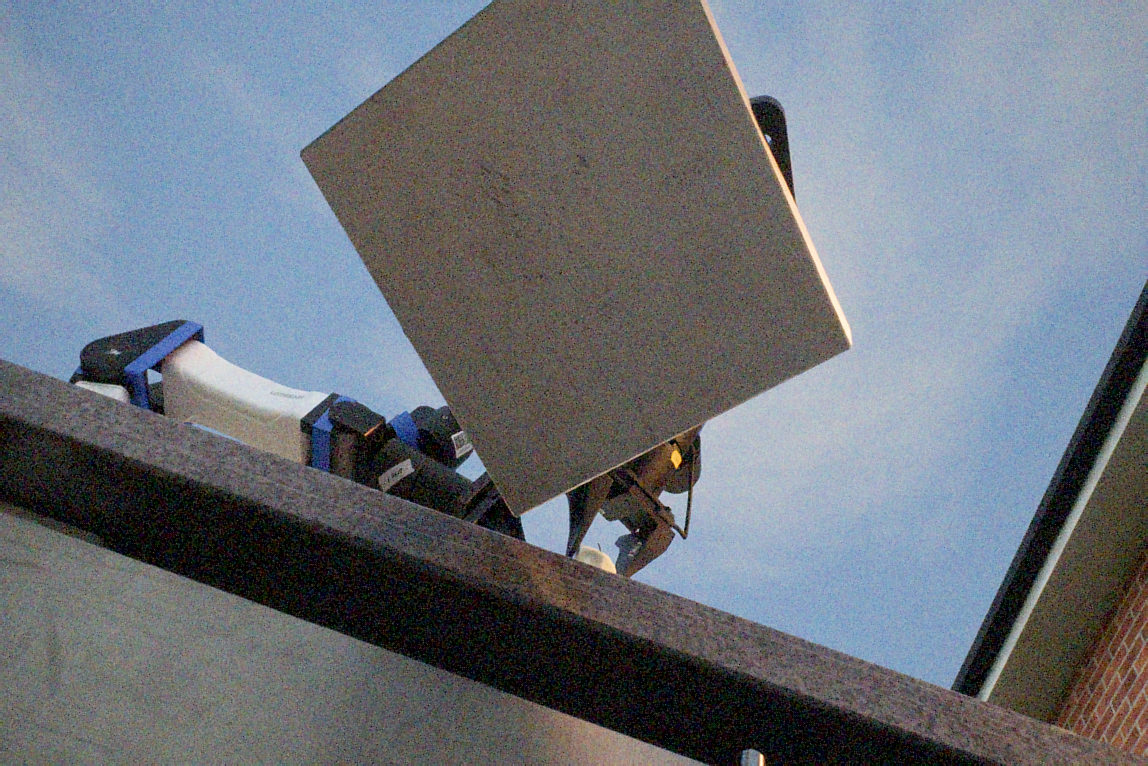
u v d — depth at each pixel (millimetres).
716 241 417
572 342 450
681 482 1044
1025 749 464
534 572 482
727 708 468
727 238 415
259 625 450
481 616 475
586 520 898
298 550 480
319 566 482
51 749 379
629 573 903
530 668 482
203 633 439
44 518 500
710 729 476
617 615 472
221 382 1021
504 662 484
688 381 446
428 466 952
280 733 408
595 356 451
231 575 496
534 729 439
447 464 999
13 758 373
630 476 921
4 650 409
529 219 429
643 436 463
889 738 456
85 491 492
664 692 472
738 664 464
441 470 951
